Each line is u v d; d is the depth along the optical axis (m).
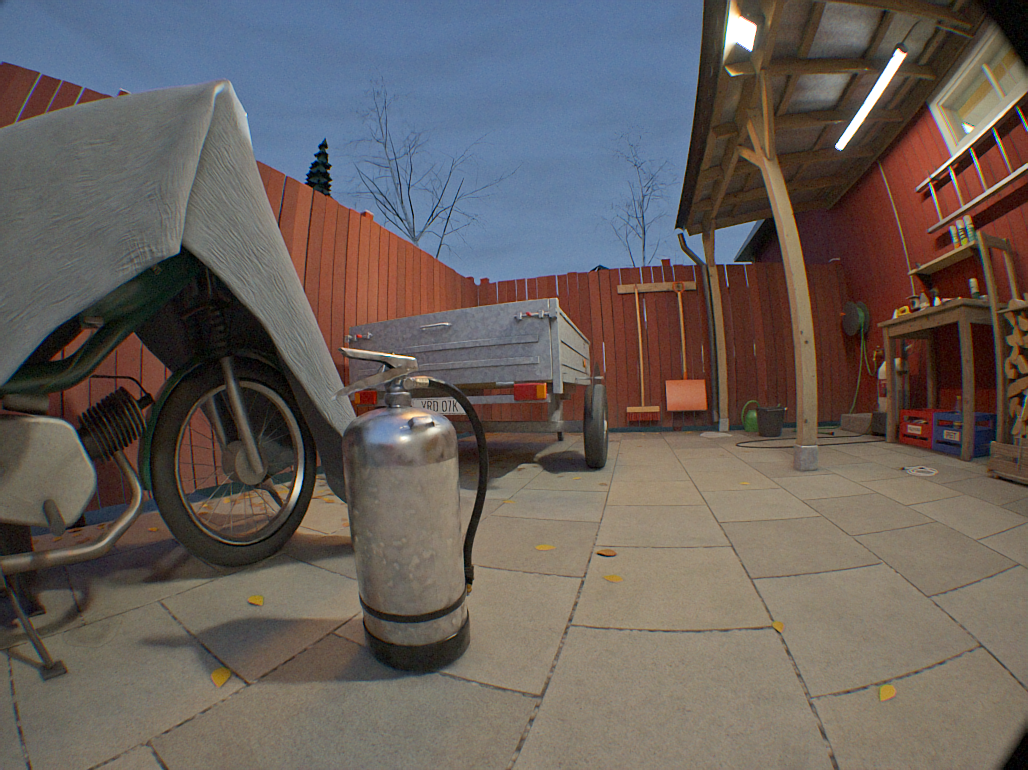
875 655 0.273
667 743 0.292
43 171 0.184
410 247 2.983
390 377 0.539
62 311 0.246
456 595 0.520
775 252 4.542
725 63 1.173
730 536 0.889
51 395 0.693
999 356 0.621
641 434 3.485
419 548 0.479
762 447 2.158
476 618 0.646
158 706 0.269
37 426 0.301
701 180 2.423
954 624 0.203
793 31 0.838
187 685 0.336
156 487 0.578
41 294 0.223
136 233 0.313
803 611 0.465
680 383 3.469
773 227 4.317
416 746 0.327
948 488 0.672
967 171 0.637
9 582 0.194
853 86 1.024
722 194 2.454
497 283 4.246
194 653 0.415
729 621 0.514
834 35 0.736
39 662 0.195
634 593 0.688
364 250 2.428
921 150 1.006
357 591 0.738
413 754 0.313
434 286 3.370
